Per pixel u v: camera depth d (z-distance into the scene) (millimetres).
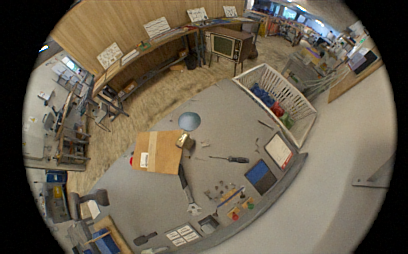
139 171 401
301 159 330
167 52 1598
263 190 348
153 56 1475
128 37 846
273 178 360
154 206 346
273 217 221
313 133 409
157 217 327
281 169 349
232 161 401
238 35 928
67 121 1051
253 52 1652
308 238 75
